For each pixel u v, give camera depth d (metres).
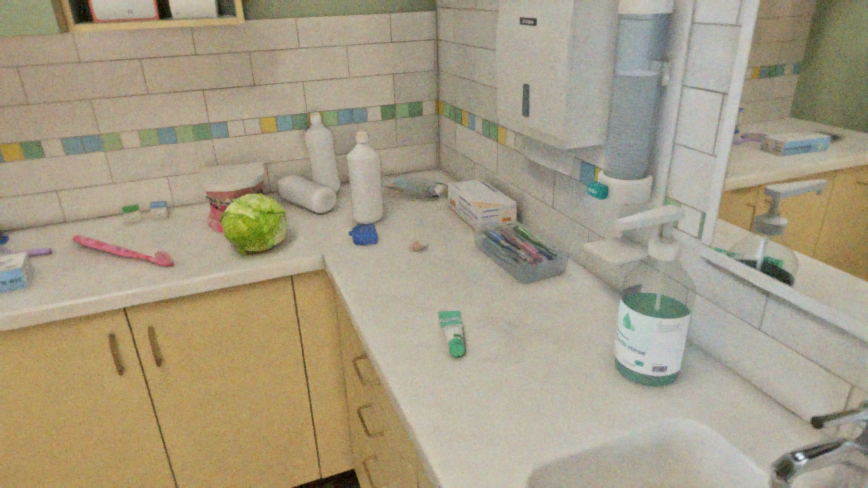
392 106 1.931
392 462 1.172
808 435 0.832
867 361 0.753
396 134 1.976
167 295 1.330
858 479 0.682
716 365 0.988
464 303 1.202
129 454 1.471
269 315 1.469
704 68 0.914
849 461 0.647
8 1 1.205
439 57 1.911
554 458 0.807
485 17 1.564
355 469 1.754
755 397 0.910
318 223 1.633
